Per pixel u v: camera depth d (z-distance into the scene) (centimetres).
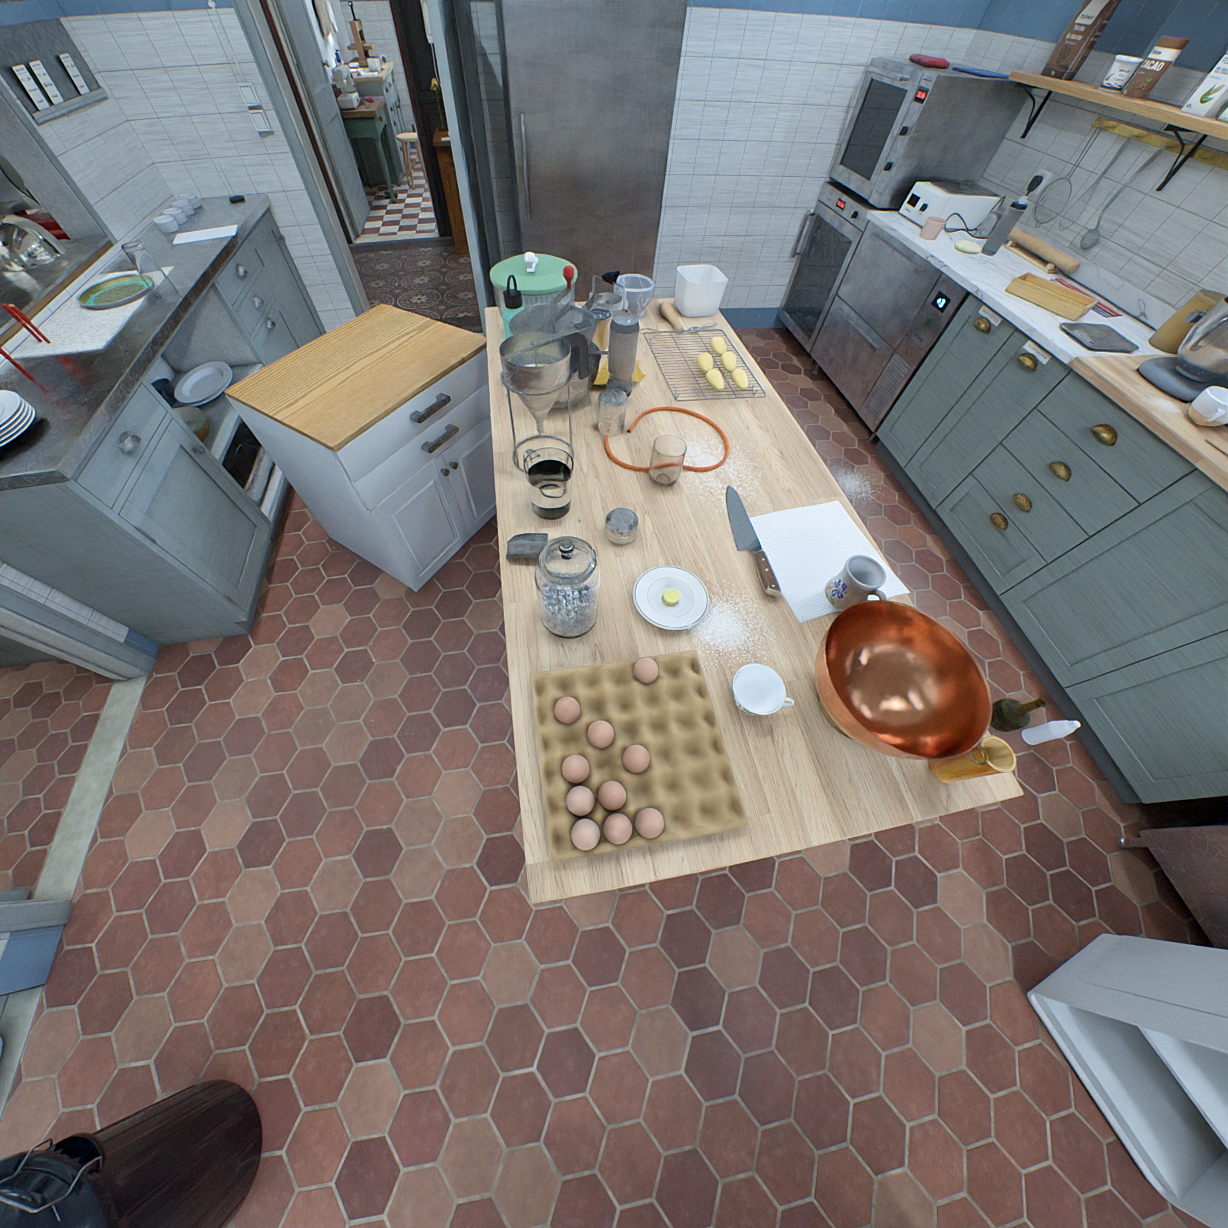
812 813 63.6
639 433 107.1
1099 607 145.5
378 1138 103.5
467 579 193.3
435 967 122.9
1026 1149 103.4
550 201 183.9
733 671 75.1
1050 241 180.6
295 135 192.3
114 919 125.0
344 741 156.0
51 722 155.7
